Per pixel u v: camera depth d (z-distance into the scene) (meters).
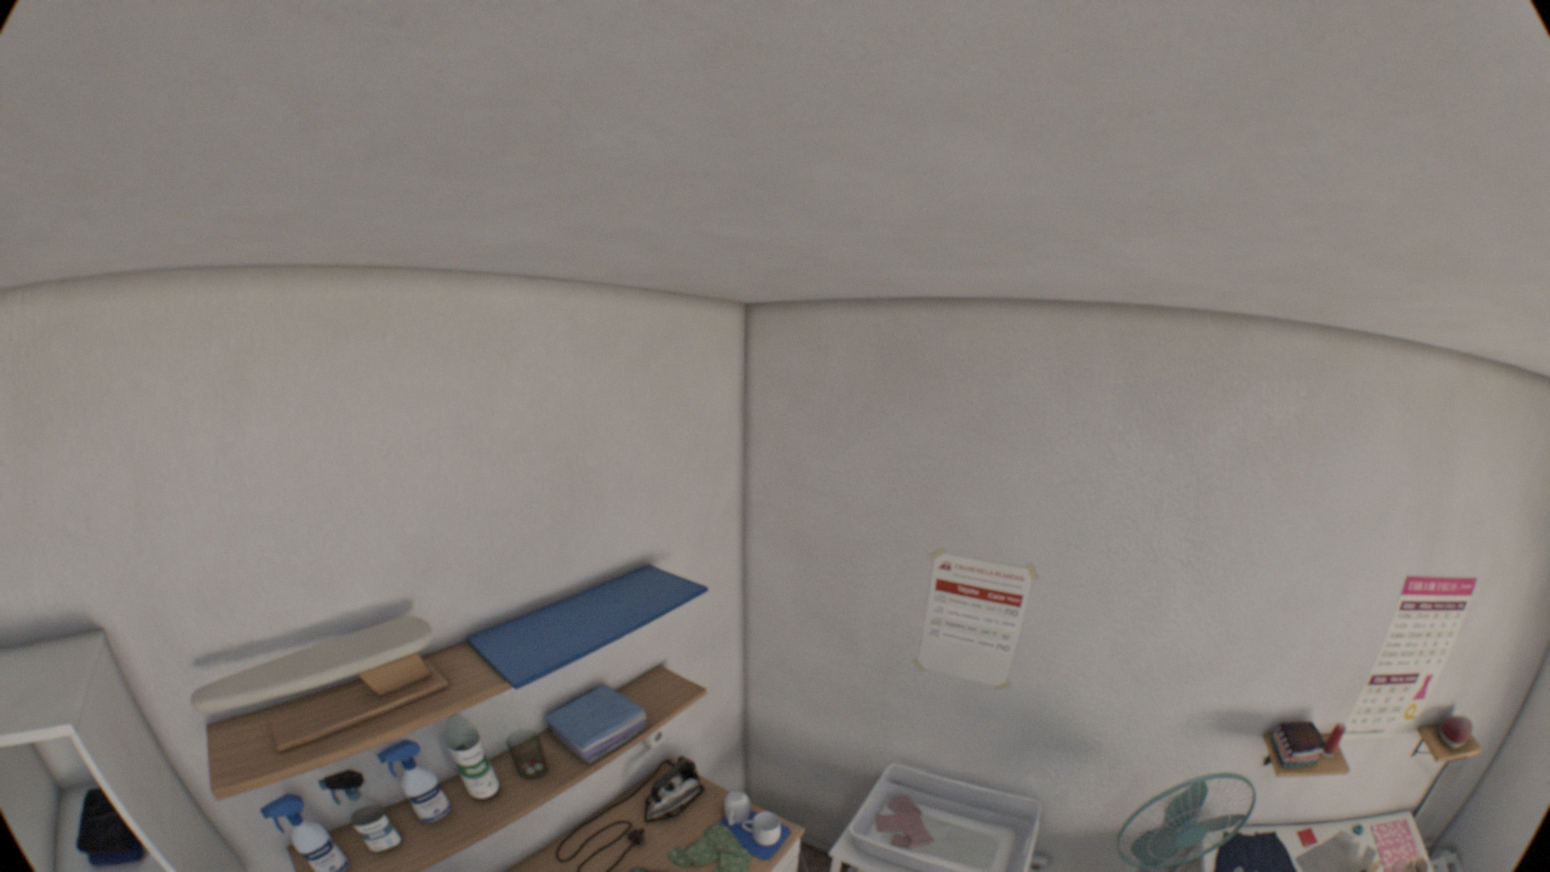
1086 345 1.084
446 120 0.254
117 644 0.211
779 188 0.470
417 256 0.645
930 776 1.366
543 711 1.044
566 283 1.051
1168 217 0.387
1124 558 1.063
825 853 1.711
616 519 1.249
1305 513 0.751
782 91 0.270
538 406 1.025
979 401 1.260
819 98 0.278
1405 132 0.078
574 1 0.163
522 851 0.924
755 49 0.221
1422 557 0.469
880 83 0.252
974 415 1.272
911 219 0.558
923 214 0.532
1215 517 0.913
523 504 1.007
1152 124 0.225
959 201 0.470
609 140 0.336
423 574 0.798
